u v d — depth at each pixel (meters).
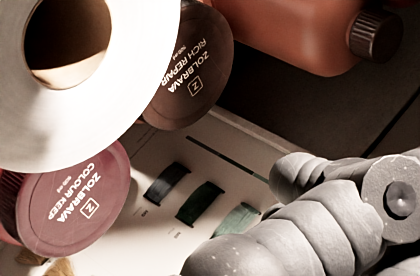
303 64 0.592
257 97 0.741
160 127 0.582
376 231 0.135
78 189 0.552
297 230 0.131
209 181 0.661
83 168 0.548
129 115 0.411
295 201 0.139
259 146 0.666
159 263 0.629
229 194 0.647
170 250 0.633
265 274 0.126
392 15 0.565
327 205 0.134
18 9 0.346
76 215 0.559
